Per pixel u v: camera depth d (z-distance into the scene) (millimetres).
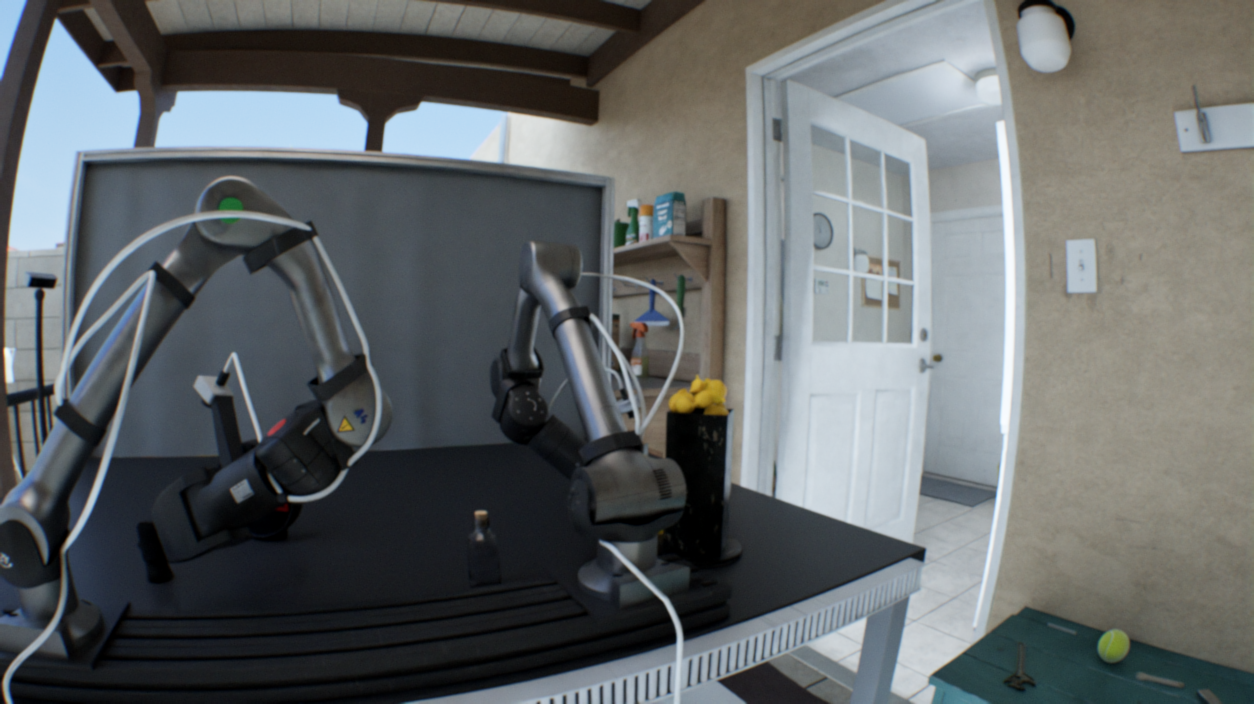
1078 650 811
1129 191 832
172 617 398
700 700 1148
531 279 742
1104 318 909
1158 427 803
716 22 1998
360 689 405
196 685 335
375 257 1372
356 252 1343
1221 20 561
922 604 1999
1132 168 818
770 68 1798
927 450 4159
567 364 672
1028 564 1045
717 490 762
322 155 1243
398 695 418
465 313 1504
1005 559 1099
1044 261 1025
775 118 1903
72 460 317
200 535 461
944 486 3728
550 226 1610
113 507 720
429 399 1471
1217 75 607
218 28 1945
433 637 462
